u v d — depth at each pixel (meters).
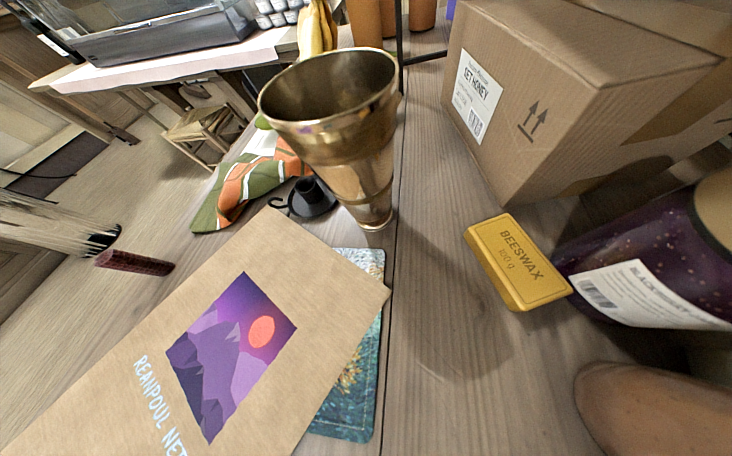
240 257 0.238
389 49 0.506
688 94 0.114
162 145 2.011
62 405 0.183
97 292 1.170
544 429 0.131
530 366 0.148
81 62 1.243
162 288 0.235
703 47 0.104
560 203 0.213
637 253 0.109
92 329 1.048
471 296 0.179
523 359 0.151
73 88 1.082
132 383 0.183
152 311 0.219
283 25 0.940
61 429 0.173
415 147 0.295
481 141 0.234
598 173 0.181
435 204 0.237
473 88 0.228
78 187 1.835
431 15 0.502
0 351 1.065
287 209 0.270
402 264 0.205
